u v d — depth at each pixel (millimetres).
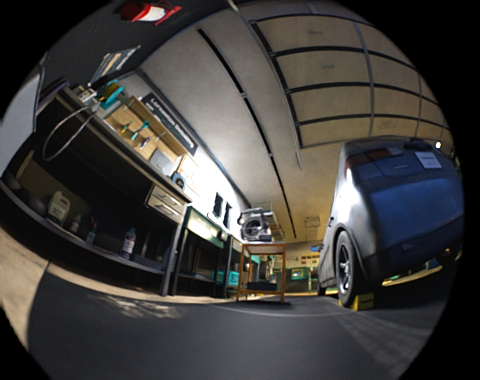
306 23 407
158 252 1612
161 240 1680
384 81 510
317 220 4637
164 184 1159
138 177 1108
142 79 1421
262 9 431
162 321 395
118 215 1240
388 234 382
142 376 96
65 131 584
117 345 151
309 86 1197
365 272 518
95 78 627
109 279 876
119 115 1201
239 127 2236
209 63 1298
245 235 3555
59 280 272
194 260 1961
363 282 554
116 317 280
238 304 1242
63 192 744
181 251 1285
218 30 825
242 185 3627
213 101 1854
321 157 2416
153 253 1548
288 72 1120
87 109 504
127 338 196
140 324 304
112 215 1182
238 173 3267
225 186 3330
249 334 395
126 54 657
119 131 1231
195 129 2356
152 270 958
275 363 187
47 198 598
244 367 179
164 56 1146
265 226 2091
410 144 335
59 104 356
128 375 84
